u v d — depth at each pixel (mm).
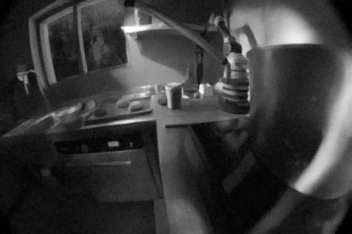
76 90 878
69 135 439
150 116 505
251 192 98
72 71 2075
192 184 195
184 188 188
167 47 883
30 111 802
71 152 495
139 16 582
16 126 574
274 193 87
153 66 937
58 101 869
